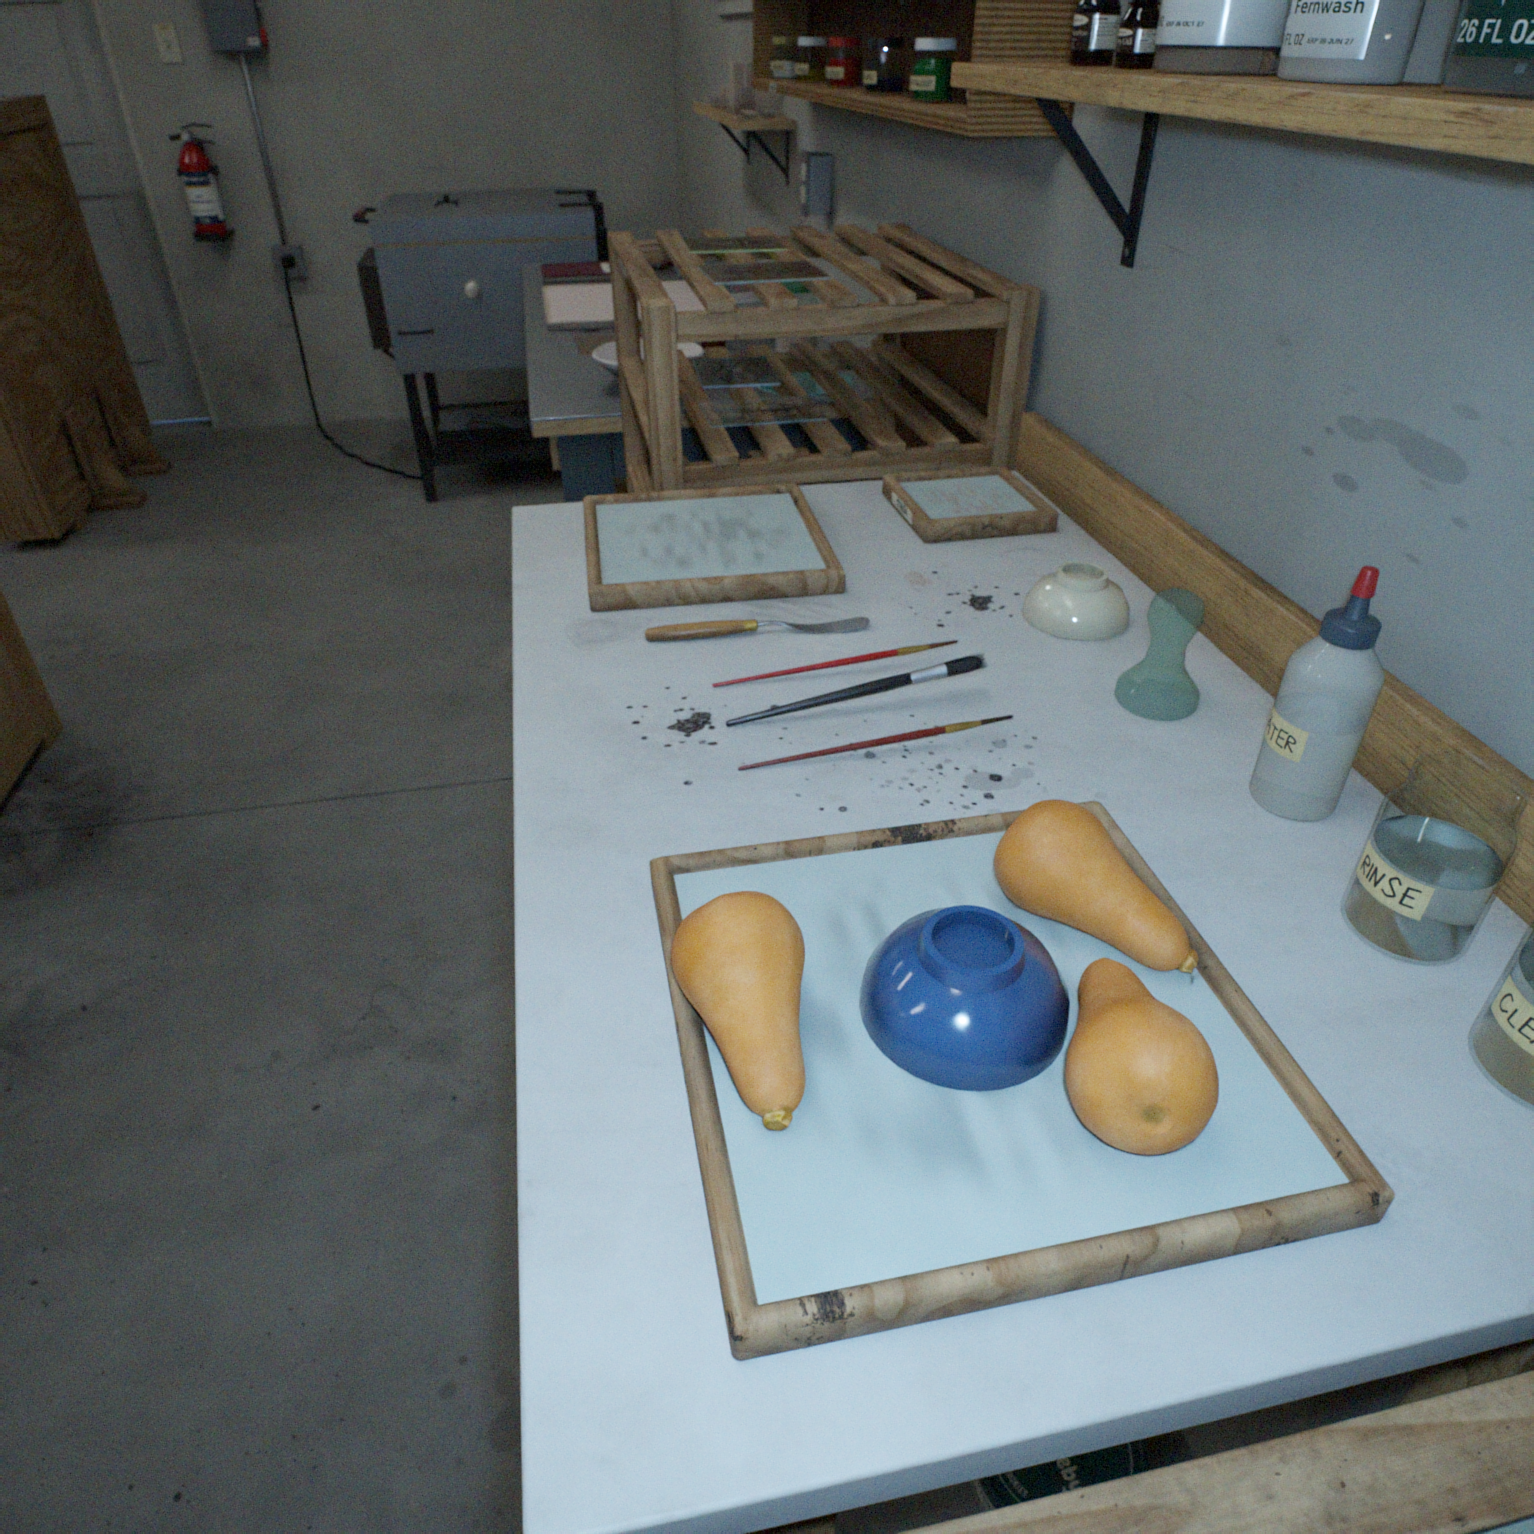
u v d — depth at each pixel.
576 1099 0.530
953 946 0.537
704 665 0.889
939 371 1.527
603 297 2.419
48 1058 1.644
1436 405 0.693
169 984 1.774
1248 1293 0.447
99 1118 1.553
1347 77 0.599
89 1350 1.275
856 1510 1.140
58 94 3.642
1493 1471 0.388
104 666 2.666
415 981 1.783
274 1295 1.336
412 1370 1.261
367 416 4.358
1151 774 0.760
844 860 0.657
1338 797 0.709
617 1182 0.491
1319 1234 0.464
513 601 0.990
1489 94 0.530
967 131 1.102
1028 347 1.231
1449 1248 0.462
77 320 3.577
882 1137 0.493
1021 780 0.754
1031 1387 0.416
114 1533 1.115
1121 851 0.656
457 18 3.662
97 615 2.900
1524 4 0.476
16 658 2.255
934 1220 0.458
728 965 0.511
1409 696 0.715
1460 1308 0.440
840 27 1.833
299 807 2.180
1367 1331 0.433
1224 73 0.765
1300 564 0.845
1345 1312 0.439
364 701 2.524
